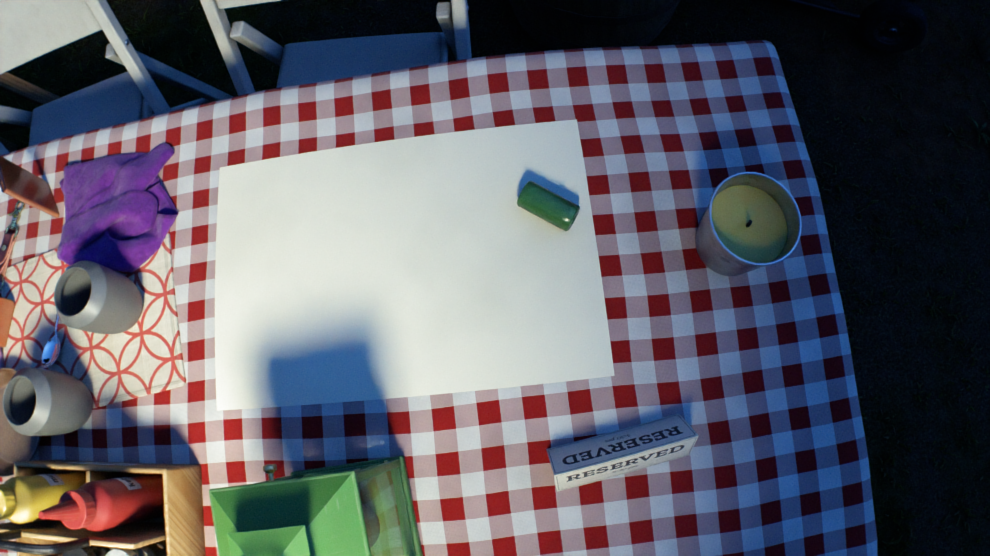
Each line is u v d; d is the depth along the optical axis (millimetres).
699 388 616
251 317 654
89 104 1073
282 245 670
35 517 502
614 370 624
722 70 693
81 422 605
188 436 628
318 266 663
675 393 616
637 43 1460
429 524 599
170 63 1609
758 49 692
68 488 556
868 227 1400
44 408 540
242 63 981
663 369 622
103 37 1657
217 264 670
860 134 1457
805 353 616
